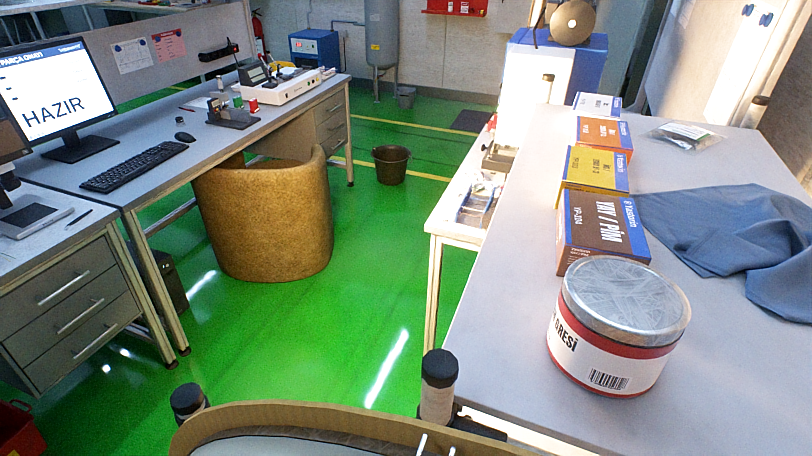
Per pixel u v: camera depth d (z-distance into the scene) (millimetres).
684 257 534
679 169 739
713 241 540
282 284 2429
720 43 1207
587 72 1439
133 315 1694
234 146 1987
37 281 1331
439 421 356
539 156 780
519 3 4100
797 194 670
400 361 1998
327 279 2464
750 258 511
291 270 2387
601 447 342
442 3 4548
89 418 1761
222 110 2161
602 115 818
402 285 2425
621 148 695
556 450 694
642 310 351
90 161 1811
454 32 4669
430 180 3441
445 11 4493
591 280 381
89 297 1504
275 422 229
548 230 588
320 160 2264
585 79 1452
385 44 4605
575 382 387
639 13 3223
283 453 210
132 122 2177
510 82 1392
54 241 1348
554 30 1416
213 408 256
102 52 2091
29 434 1574
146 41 2292
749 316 458
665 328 334
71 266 1420
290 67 2719
